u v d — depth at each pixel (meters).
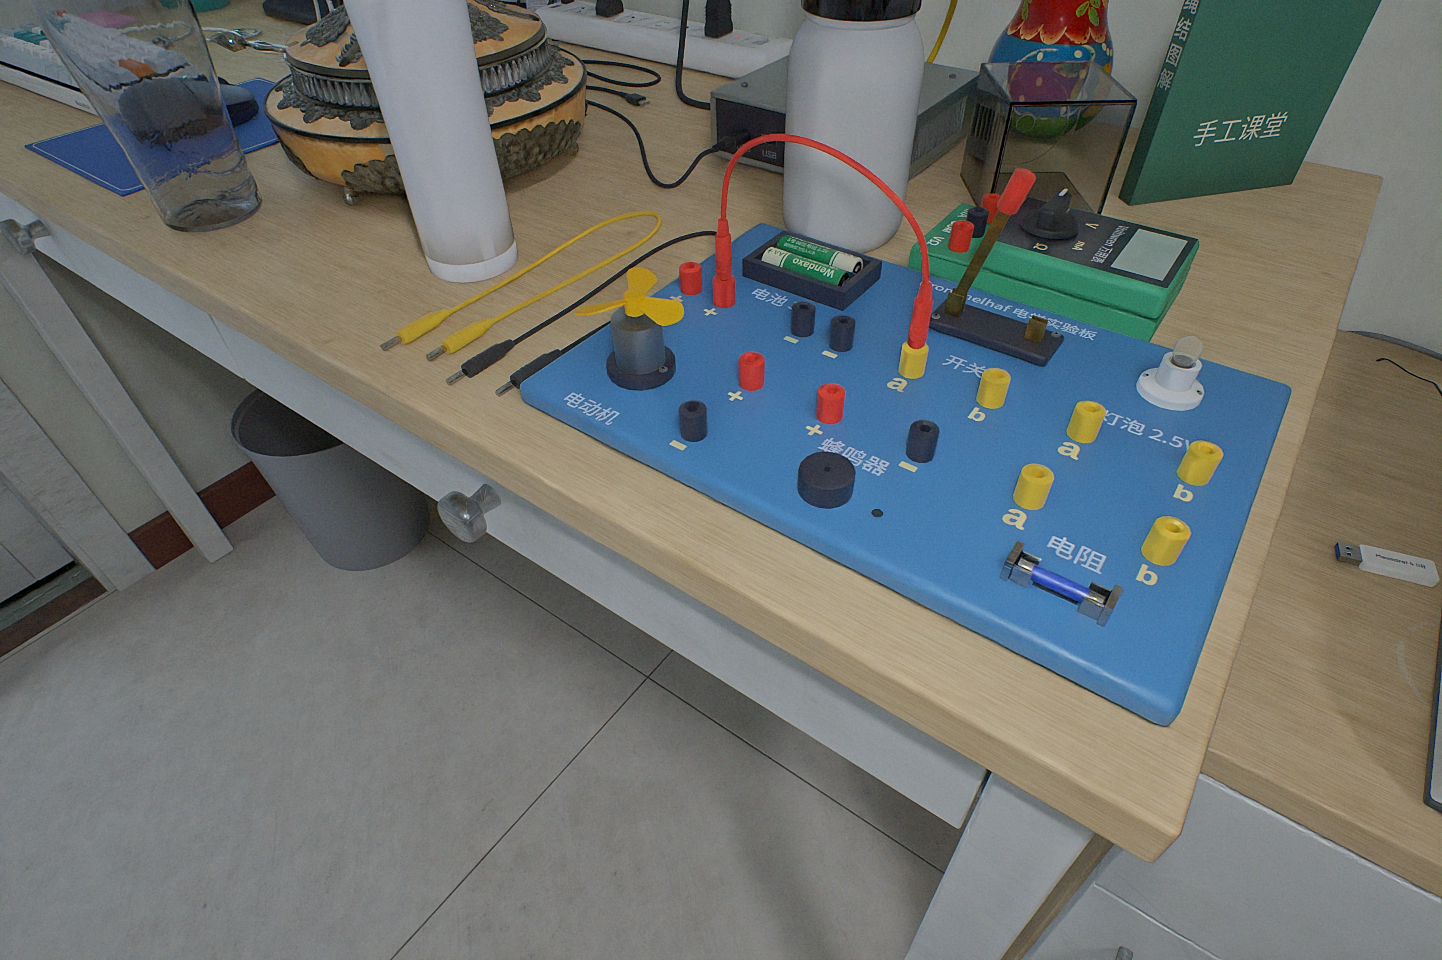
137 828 0.985
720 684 1.119
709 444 0.345
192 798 1.012
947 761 0.327
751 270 0.442
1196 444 0.317
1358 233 0.507
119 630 1.204
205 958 0.879
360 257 0.506
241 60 0.820
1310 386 0.393
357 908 0.913
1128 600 0.280
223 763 1.045
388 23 0.381
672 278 0.480
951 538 0.303
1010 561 0.281
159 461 1.163
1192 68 0.482
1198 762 0.253
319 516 1.178
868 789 1.005
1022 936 0.701
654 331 0.360
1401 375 0.595
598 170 0.600
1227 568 0.291
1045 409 0.358
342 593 1.249
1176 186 0.538
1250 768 0.376
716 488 0.329
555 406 0.370
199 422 1.263
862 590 0.305
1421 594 0.447
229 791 1.017
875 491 0.322
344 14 0.527
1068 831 0.294
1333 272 0.472
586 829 0.975
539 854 0.954
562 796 1.005
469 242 0.463
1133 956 0.530
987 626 0.278
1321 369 0.404
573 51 0.823
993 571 0.290
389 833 0.975
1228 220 0.523
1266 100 0.509
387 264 0.499
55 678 1.145
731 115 0.577
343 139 0.503
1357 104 0.572
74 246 0.685
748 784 1.013
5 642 1.190
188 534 1.259
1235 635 0.288
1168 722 0.254
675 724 1.075
